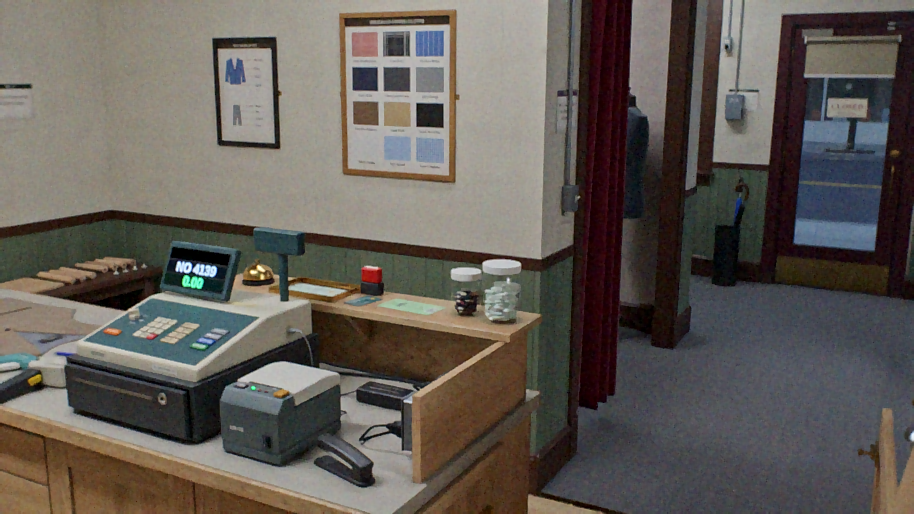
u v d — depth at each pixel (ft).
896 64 20.917
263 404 5.289
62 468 6.117
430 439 5.149
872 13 20.859
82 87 13.643
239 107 12.658
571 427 12.321
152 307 6.481
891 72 20.870
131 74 13.612
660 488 11.620
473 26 10.649
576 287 11.921
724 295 21.915
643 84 17.971
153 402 5.656
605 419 13.940
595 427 13.619
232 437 5.435
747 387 15.429
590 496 11.383
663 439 13.189
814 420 13.967
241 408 5.350
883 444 6.452
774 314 20.195
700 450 12.811
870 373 16.212
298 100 12.139
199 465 5.319
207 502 5.448
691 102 17.040
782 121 22.276
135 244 14.260
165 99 13.359
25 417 6.074
